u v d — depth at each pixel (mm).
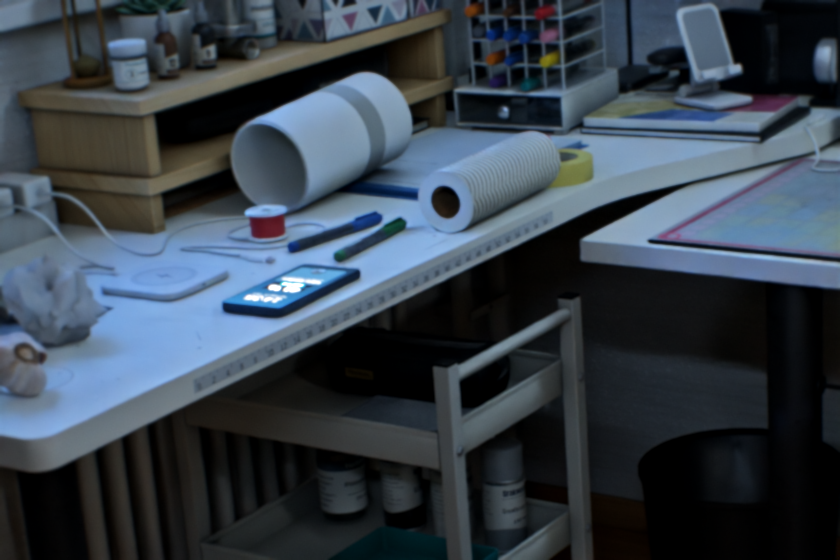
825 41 2618
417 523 2495
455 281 3002
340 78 2533
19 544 2377
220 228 2233
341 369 2394
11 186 2187
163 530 2522
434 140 2556
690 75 2860
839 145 2589
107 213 2254
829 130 2568
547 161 2262
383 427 2190
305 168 2224
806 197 2328
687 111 2553
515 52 2588
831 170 2433
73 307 1842
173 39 2248
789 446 2190
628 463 3238
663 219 2294
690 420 3147
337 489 2516
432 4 2606
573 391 2360
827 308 2953
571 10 3021
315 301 1942
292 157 2359
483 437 2235
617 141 2524
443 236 2141
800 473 2198
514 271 3235
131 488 2462
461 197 2132
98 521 2321
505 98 2742
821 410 2192
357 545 2394
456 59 3016
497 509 2396
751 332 3036
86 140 2235
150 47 2296
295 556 2452
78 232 2256
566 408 2374
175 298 1972
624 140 2527
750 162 2476
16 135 2283
